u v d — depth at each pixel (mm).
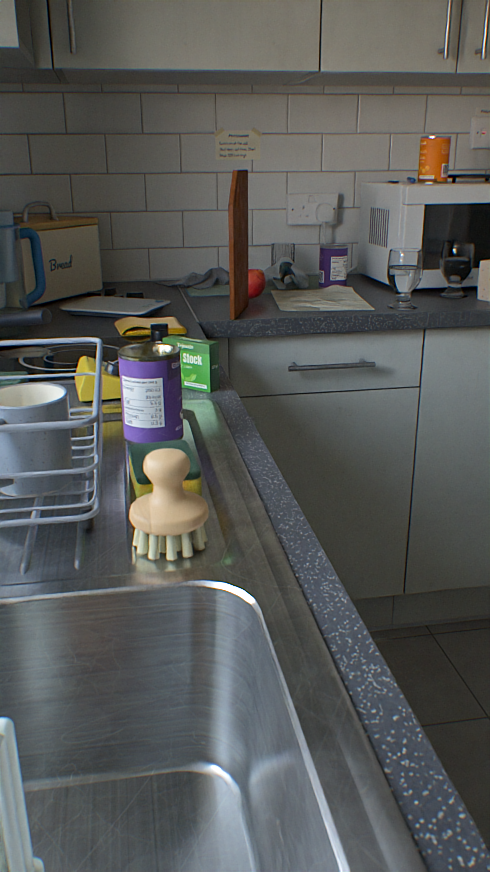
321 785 395
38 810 591
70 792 607
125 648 594
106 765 622
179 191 2045
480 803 1498
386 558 1899
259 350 1648
